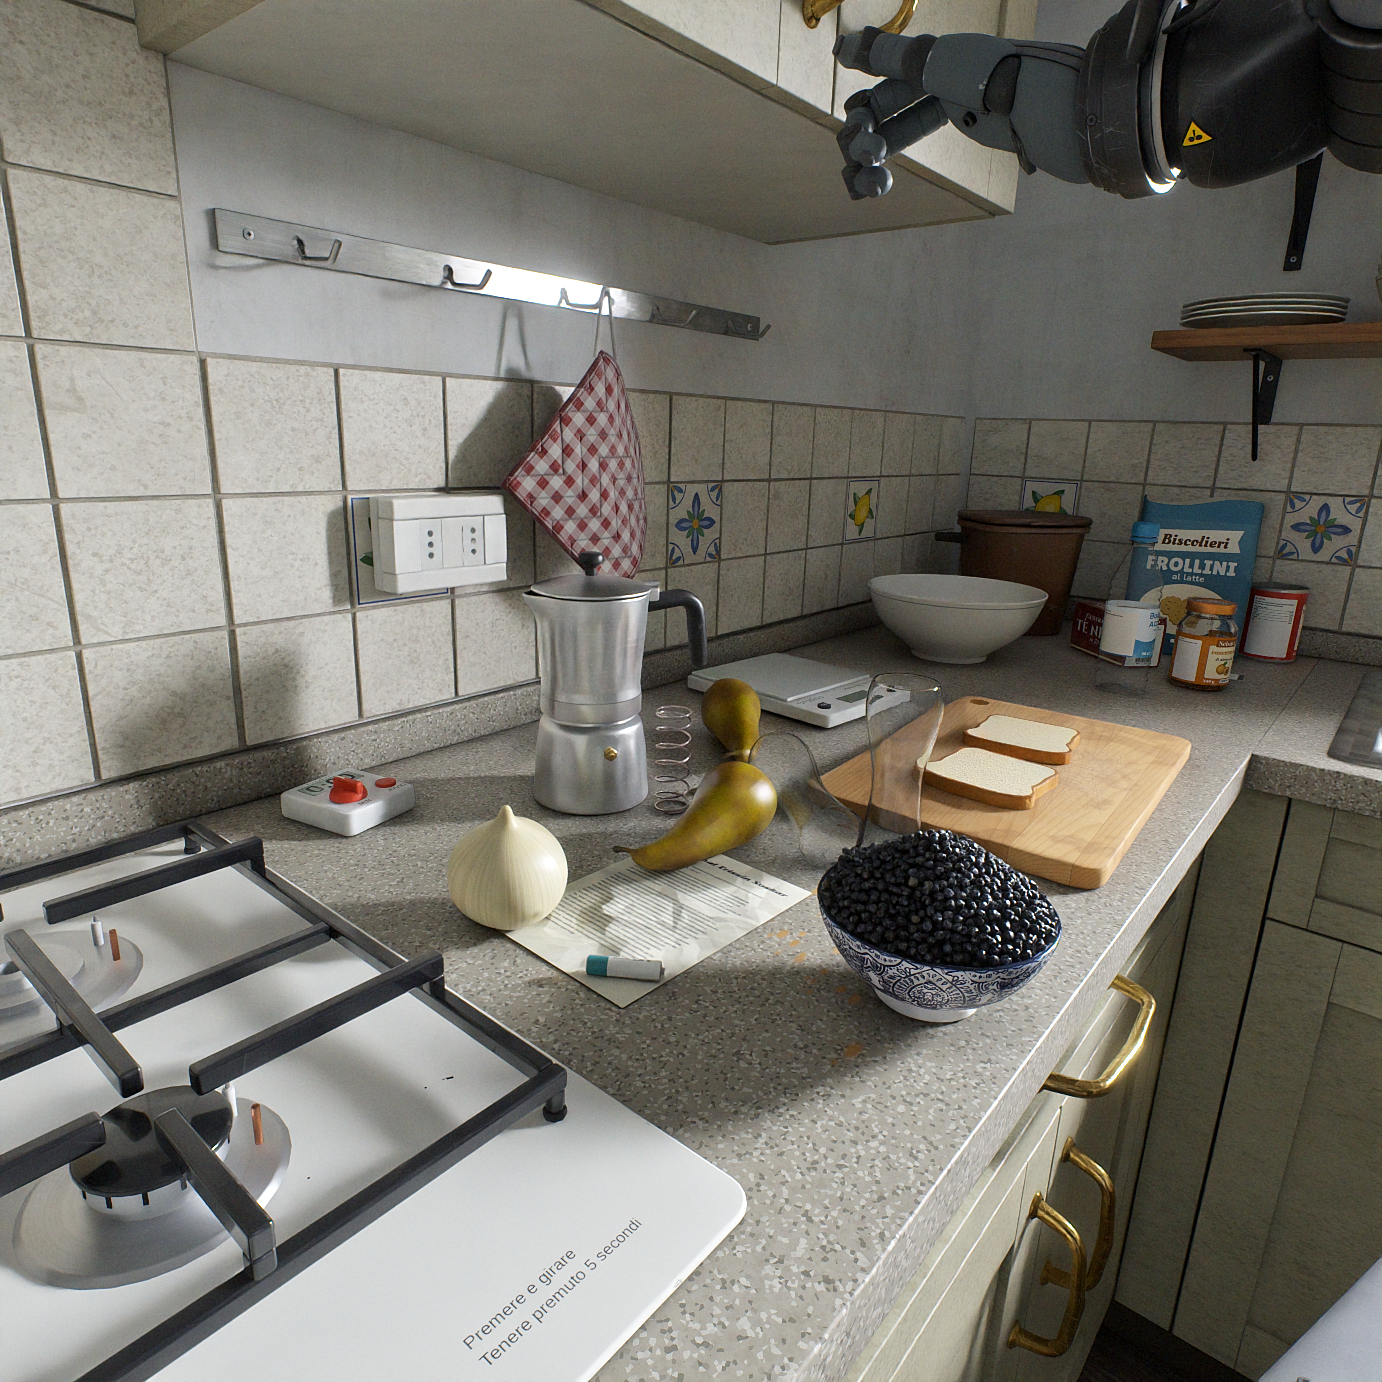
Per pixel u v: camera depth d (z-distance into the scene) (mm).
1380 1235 973
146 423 626
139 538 637
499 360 850
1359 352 1218
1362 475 1307
